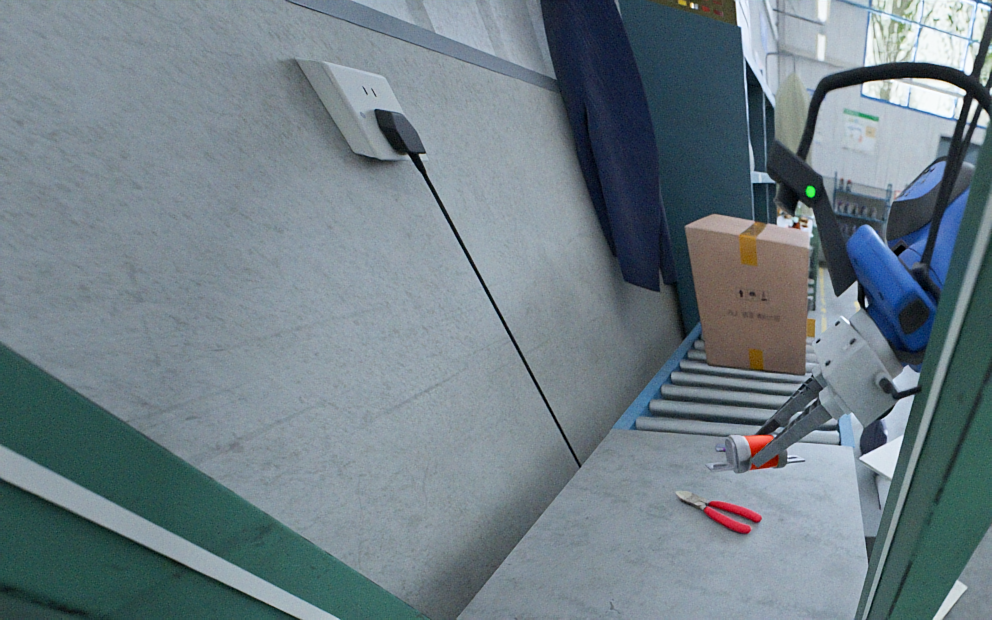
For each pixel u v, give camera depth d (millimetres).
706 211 1349
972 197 171
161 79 334
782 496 765
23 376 189
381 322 511
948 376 193
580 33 780
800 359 1210
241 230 383
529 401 788
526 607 506
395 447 534
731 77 1124
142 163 326
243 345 388
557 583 539
